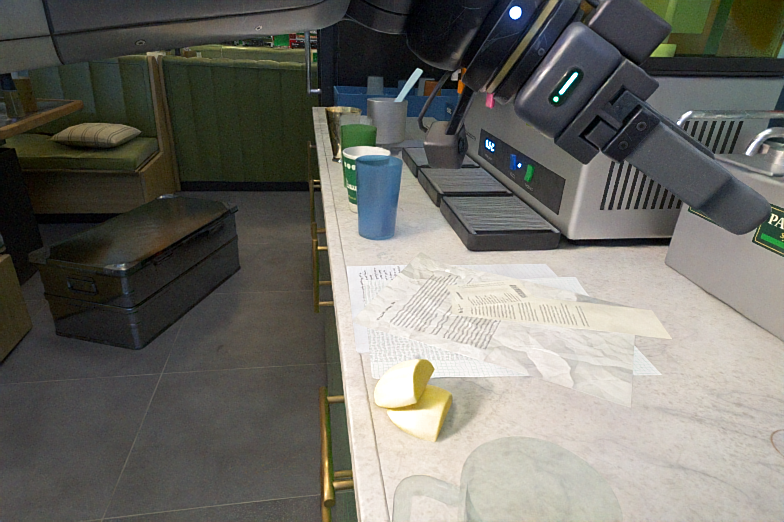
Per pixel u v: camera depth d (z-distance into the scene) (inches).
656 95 28.09
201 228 88.56
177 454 60.33
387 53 78.61
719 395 19.70
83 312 77.72
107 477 57.15
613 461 16.41
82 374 72.75
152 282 78.69
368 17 11.13
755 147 20.19
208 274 93.55
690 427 18.02
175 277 84.09
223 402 68.57
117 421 64.79
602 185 29.99
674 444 17.24
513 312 24.42
